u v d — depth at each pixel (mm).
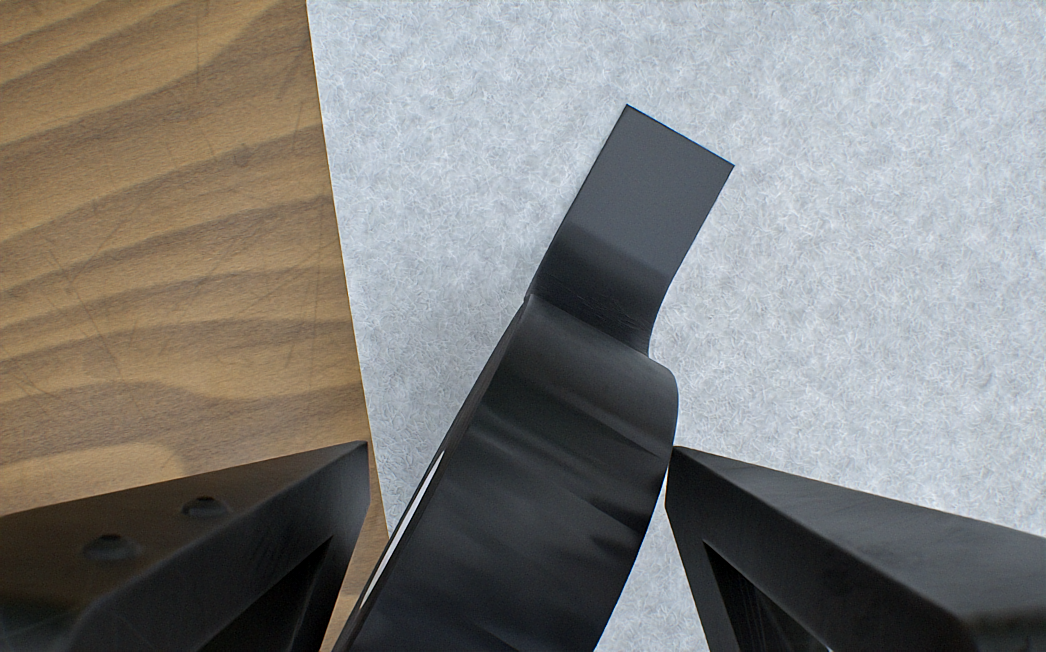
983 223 183
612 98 180
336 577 114
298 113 182
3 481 186
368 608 109
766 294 183
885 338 185
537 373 117
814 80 180
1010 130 182
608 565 106
